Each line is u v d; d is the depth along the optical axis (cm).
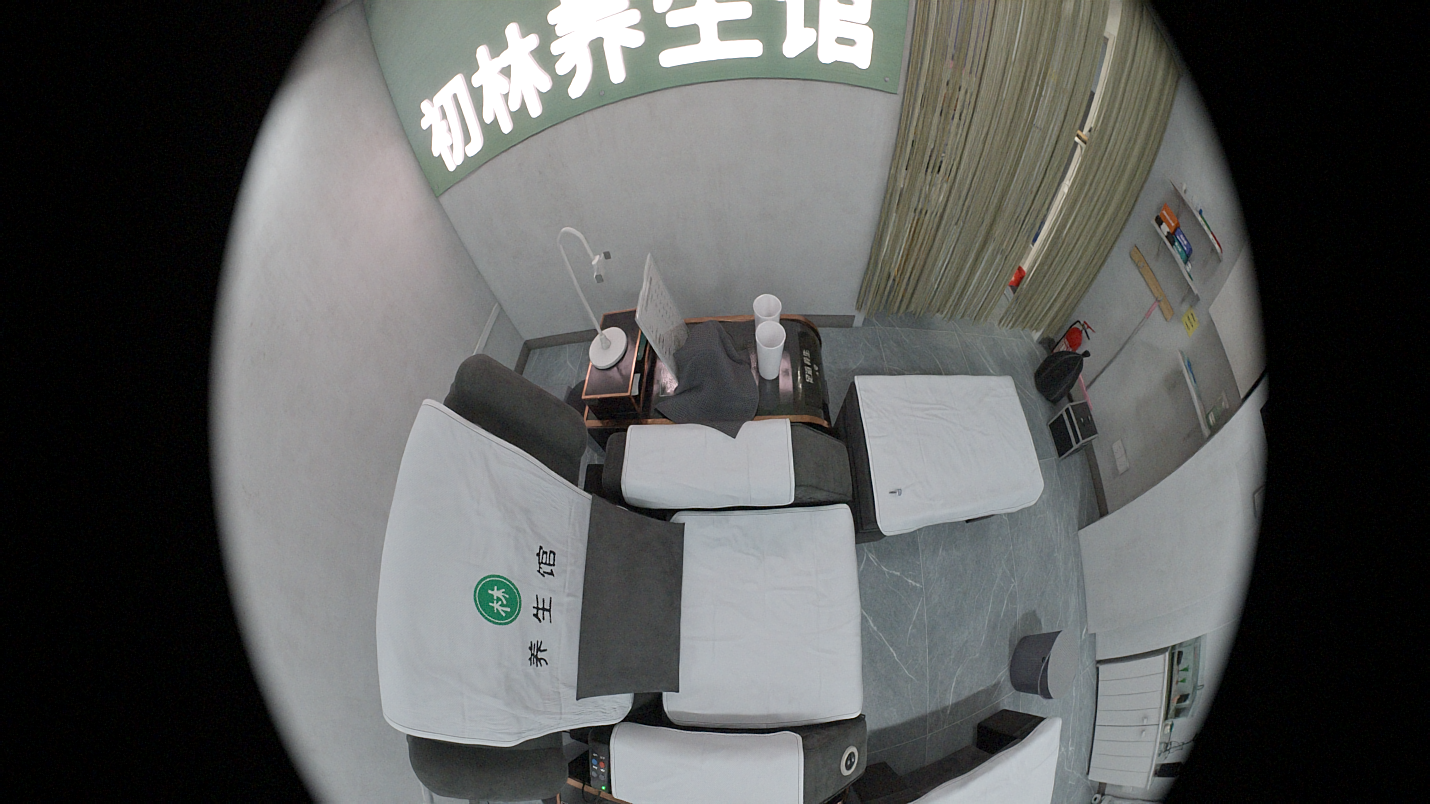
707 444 83.0
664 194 108.0
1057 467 117.5
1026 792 30.5
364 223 44.1
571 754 71.0
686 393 92.8
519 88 61.4
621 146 90.4
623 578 63.4
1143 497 51.1
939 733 77.6
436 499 34.6
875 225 115.4
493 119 67.2
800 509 86.4
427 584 29.0
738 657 70.3
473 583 36.6
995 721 66.5
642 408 95.7
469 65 46.5
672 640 68.1
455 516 37.1
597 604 57.7
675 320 96.8
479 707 28.6
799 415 91.0
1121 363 82.8
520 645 41.3
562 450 67.0
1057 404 134.3
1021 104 52.7
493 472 45.9
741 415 91.8
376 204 47.8
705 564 81.5
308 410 27.3
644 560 68.8
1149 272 48.1
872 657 97.7
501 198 95.4
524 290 138.4
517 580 45.0
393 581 23.7
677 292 148.7
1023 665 73.6
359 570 44.3
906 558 112.7
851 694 63.5
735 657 70.3
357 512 48.6
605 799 46.7
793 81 74.3
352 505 46.5
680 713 64.1
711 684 67.5
